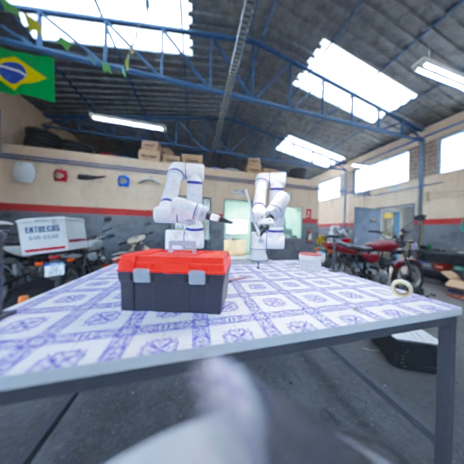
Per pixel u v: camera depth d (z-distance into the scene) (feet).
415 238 16.873
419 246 16.487
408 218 22.325
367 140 19.706
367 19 10.079
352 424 3.521
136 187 14.231
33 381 1.275
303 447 0.286
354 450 0.538
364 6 9.518
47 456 2.912
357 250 8.783
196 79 14.670
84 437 3.188
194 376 0.243
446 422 2.610
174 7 9.799
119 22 9.843
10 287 8.288
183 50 12.139
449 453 2.615
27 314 2.084
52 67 9.065
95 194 13.482
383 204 19.812
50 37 10.331
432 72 7.196
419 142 16.687
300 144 23.119
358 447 0.607
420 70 7.001
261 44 12.097
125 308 2.223
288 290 3.183
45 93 8.988
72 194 13.093
